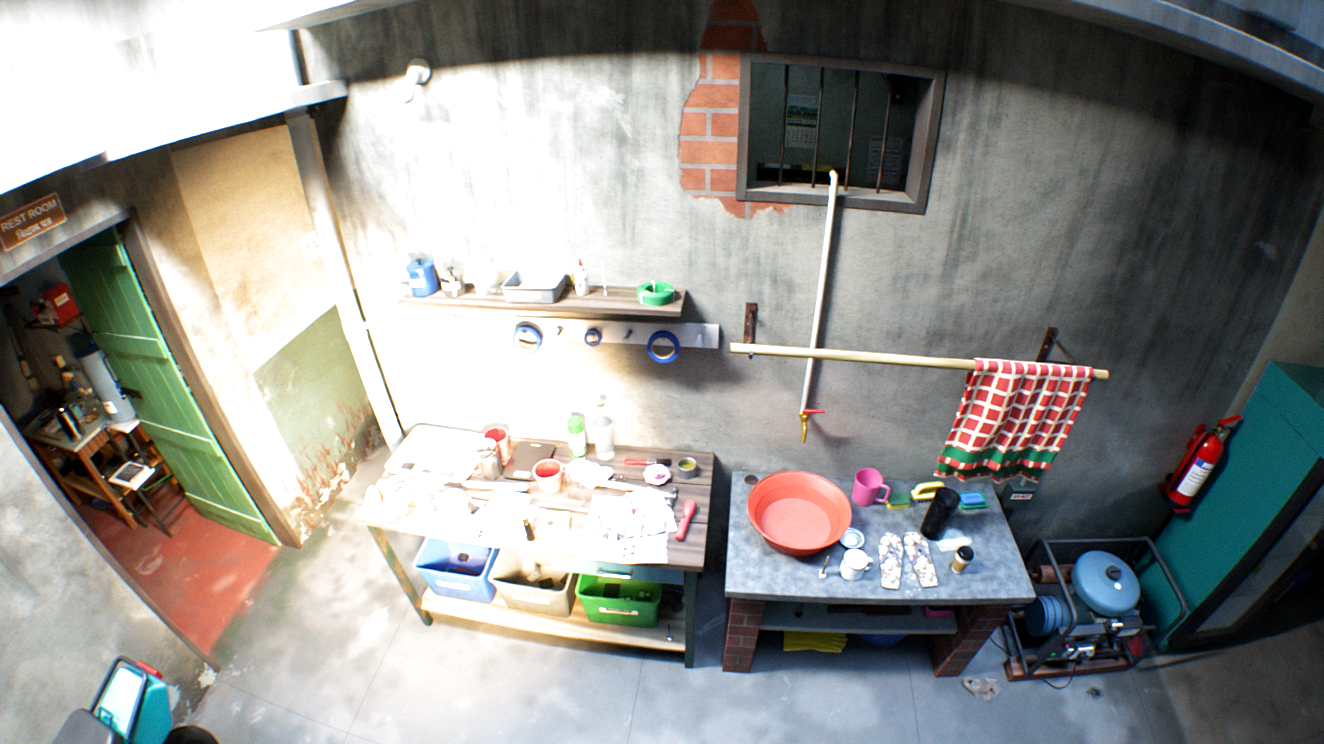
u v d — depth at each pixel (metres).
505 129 1.558
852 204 1.564
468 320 1.980
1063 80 1.232
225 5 1.325
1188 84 1.128
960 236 1.567
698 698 2.103
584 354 2.011
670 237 1.710
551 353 2.027
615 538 1.835
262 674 2.027
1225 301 1.484
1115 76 1.184
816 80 3.964
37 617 1.123
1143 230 1.424
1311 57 0.926
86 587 1.356
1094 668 1.940
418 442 2.240
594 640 2.188
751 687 2.138
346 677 2.086
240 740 1.737
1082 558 1.975
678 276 1.785
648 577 1.863
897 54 1.294
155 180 1.619
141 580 2.345
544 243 1.772
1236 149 1.186
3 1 0.772
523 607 2.265
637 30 1.353
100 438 2.424
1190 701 1.732
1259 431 1.558
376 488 1.898
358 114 1.557
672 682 2.167
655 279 1.801
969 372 1.529
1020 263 1.579
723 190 1.600
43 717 1.049
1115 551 2.305
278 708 1.902
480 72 1.458
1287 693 1.581
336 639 2.244
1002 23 1.184
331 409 2.981
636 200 1.651
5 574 1.024
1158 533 2.201
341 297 1.890
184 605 2.265
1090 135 1.302
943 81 1.310
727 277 1.765
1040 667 1.997
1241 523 1.602
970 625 1.860
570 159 1.597
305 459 2.754
